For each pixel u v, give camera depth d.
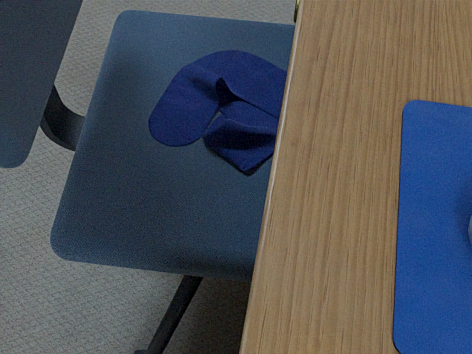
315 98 0.550
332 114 0.541
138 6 1.651
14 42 0.657
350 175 0.509
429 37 0.588
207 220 0.837
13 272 1.259
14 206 1.338
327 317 0.447
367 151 0.521
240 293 1.238
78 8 0.827
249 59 0.982
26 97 0.694
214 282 1.249
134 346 1.182
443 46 0.582
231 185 0.866
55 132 0.957
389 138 0.528
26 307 1.221
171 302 1.121
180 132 0.909
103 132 0.912
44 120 0.922
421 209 0.488
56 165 1.392
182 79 0.960
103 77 0.969
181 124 0.917
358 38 0.587
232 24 1.025
